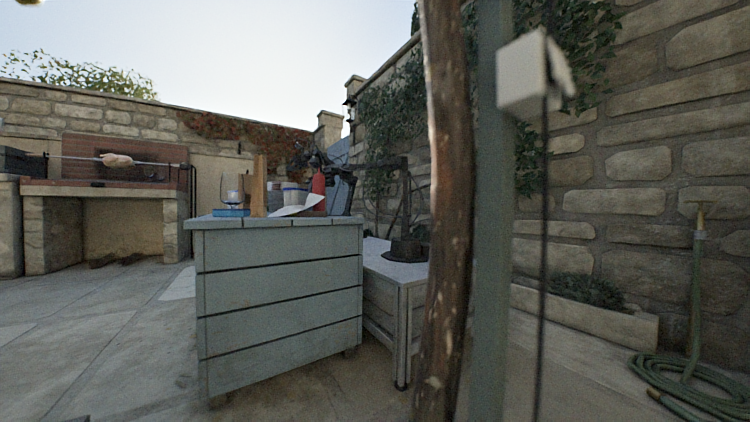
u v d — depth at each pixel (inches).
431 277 15.75
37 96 99.47
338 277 27.71
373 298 34.37
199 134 134.90
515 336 34.67
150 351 29.57
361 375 26.51
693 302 25.50
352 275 28.82
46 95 100.82
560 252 42.24
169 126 128.81
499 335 12.28
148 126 123.50
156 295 49.07
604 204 36.63
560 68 9.60
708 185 27.34
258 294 22.70
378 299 33.16
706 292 27.15
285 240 24.07
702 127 27.38
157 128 126.23
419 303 33.42
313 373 26.70
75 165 73.19
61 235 66.51
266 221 22.41
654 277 31.49
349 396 23.40
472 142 13.79
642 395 22.28
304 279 25.33
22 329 32.56
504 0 11.90
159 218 89.25
